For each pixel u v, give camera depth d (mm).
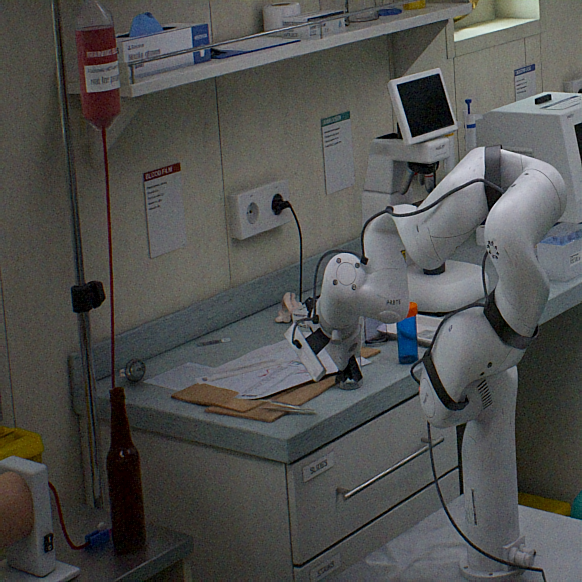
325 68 3844
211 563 3077
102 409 3188
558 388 3942
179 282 3476
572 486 3960
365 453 3082
